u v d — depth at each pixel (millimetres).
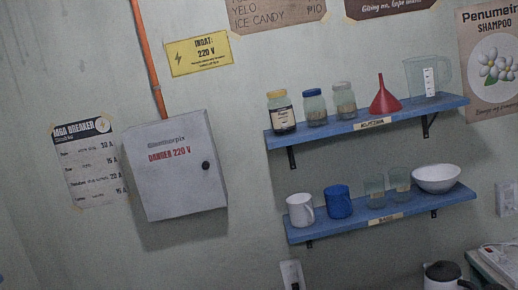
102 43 1207
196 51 1226
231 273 1429
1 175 1300
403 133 1322
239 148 1312
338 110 1168
